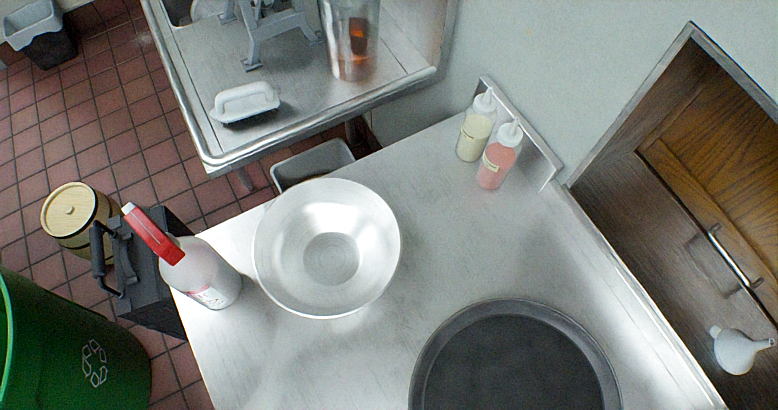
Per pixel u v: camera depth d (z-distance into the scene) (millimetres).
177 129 2019
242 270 786
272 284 714
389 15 1097
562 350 727
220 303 724
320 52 1038
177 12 1456
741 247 698
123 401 1323
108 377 1245
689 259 735
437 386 701
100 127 2026
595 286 782
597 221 765
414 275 787
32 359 907
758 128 590
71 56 2202
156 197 1865
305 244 806
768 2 361
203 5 1388
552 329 743
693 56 522
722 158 671
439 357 721
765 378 643
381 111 1612
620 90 591
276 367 715
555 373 711
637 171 812
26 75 2178
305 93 983
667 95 613
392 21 1088
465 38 889
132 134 2006
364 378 710
